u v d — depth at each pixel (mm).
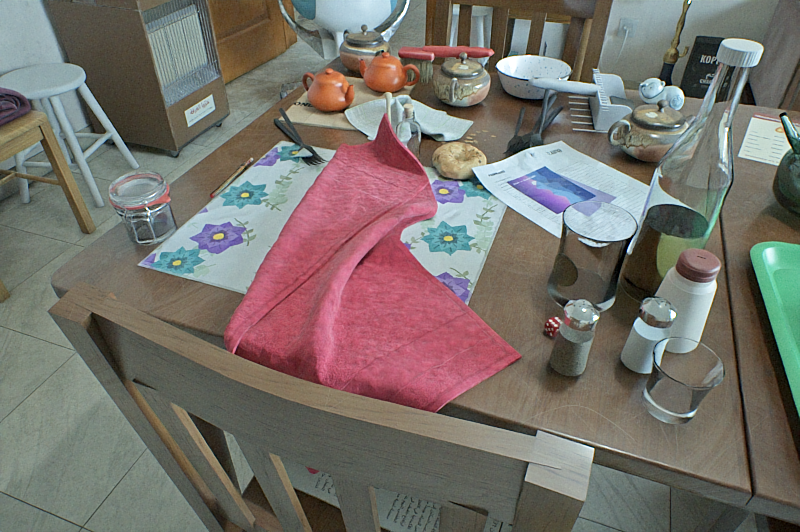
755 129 1031
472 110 1097
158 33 2252
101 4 2131
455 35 3178
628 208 830
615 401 562
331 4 2370
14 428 1432
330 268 702
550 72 1190
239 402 399
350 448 381
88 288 451
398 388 573
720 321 650
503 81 1132
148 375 451
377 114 1066
